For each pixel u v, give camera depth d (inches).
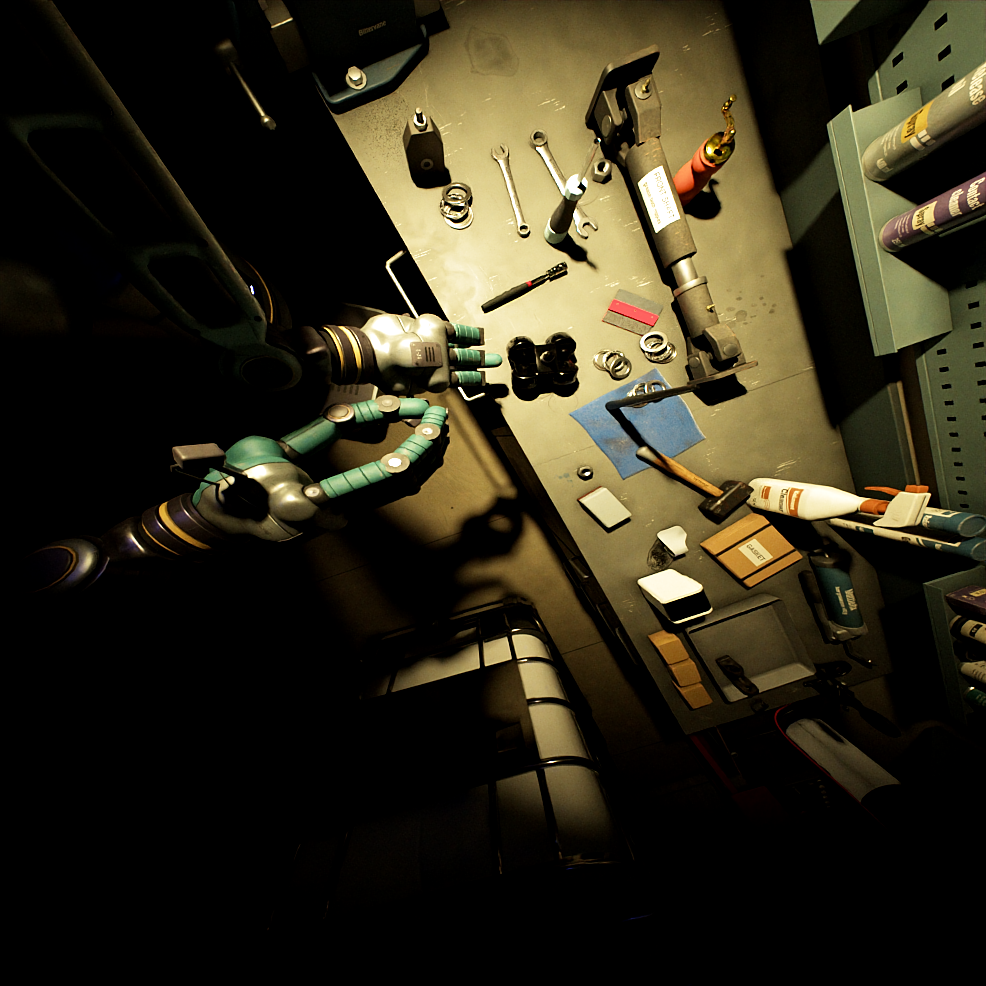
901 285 18.51
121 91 45.53
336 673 75.38
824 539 31.80
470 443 61.98
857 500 22.02
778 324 25.95
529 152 22.00
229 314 10.57
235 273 9.61
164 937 100.05
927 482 25.75
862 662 36.60
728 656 34.76
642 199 21.68
